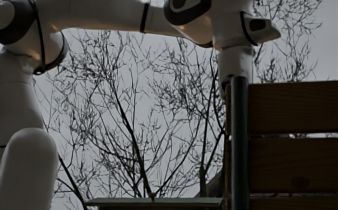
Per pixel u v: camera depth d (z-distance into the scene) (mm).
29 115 1593
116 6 1608
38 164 1459
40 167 1462
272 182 927
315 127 944
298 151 936
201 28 1517
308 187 917
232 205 911
